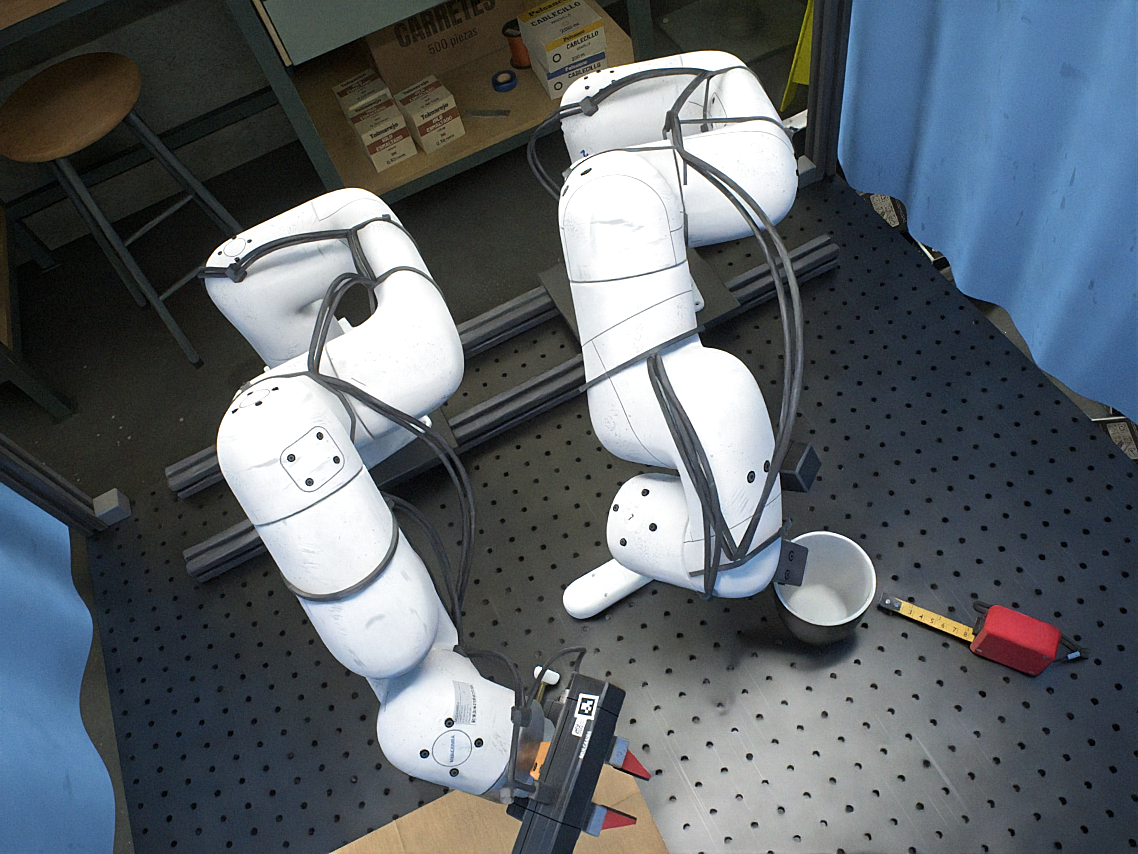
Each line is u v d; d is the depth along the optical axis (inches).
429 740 22.18
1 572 31.93
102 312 88.34
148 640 35.42
